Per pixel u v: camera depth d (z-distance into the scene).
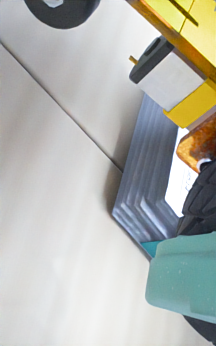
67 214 0.177
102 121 0.209
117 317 0.190
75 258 0.175
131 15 0.254
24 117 0.167
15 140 0.161
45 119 0.177
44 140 0.174
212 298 0.069
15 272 0.150
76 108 0.195
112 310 0.188
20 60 0.172
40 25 0.185
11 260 0.149
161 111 0.229
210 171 0.112
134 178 0.201
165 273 0.079
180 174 0.199
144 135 0.223
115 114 0.220
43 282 0.159
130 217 0.198
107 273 0.190
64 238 0.172
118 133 0.218
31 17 0.182
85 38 0.211
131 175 0.205
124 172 0.212
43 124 0.175
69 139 0.187
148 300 0.086
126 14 0.249
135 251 0.211
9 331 0.143
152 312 0.212
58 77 0.189
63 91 0.189
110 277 0.191
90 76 0.208
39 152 0.170
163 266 0.080
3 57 0.164
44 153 0.172
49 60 0.186
